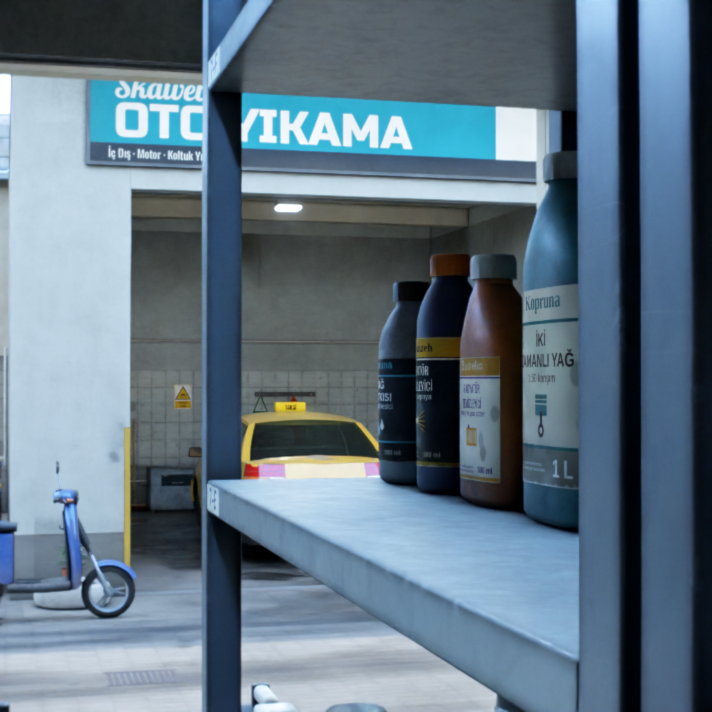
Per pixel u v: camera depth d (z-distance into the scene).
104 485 11.410
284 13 1.004
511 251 17.071
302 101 11.854
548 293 0.851
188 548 14.734
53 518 11.296
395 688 8.016
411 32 1.059
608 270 0.427
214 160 1.278
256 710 2.659
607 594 0.426
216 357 1.275
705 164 0.376
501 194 12.380
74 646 9.269
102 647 9.239
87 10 4.803
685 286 0.378
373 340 20.033
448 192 12.247
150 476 18.628
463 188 12.285
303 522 0.890
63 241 11.355
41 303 11.300
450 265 1.116
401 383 1.210
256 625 10.092
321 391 19.816
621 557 0.418
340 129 11.939
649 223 0.400
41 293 11.301
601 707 0.430
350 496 1.090
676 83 0.384
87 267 11.403
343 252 19.937
